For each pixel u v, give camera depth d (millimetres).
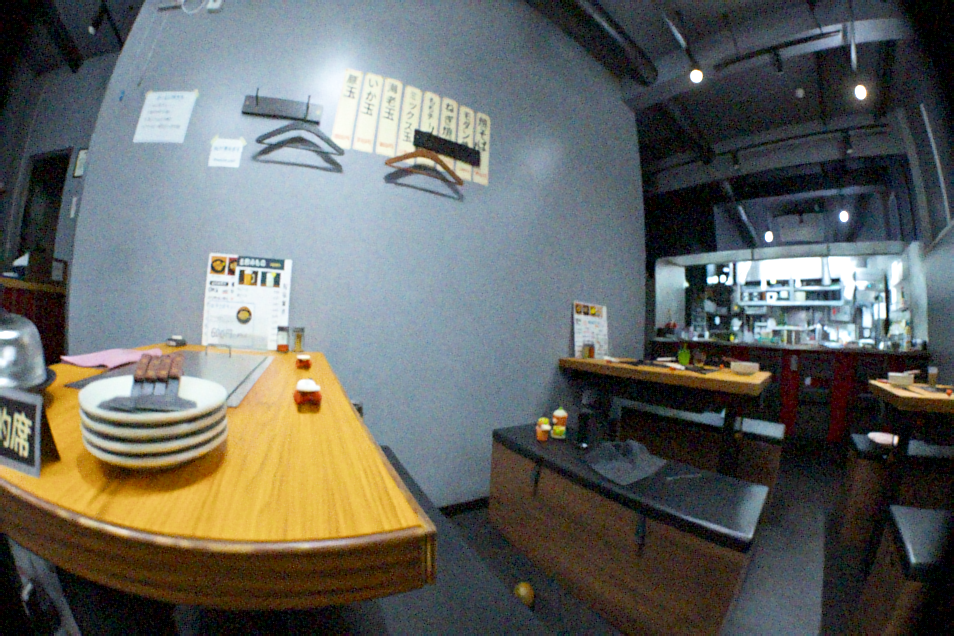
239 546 125
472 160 1533
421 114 1399
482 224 1590
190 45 762
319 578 147
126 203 698
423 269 1431
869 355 1188
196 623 505
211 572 112
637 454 1033
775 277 3627
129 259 731
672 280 3906
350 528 172
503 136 1653
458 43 1489
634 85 2213
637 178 2419
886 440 509
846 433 1296
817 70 1051
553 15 1837
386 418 1351
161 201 802
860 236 1236
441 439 1492
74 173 961
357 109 1236
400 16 1304
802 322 3343
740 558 488
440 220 1469
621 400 2280
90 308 612
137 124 677
